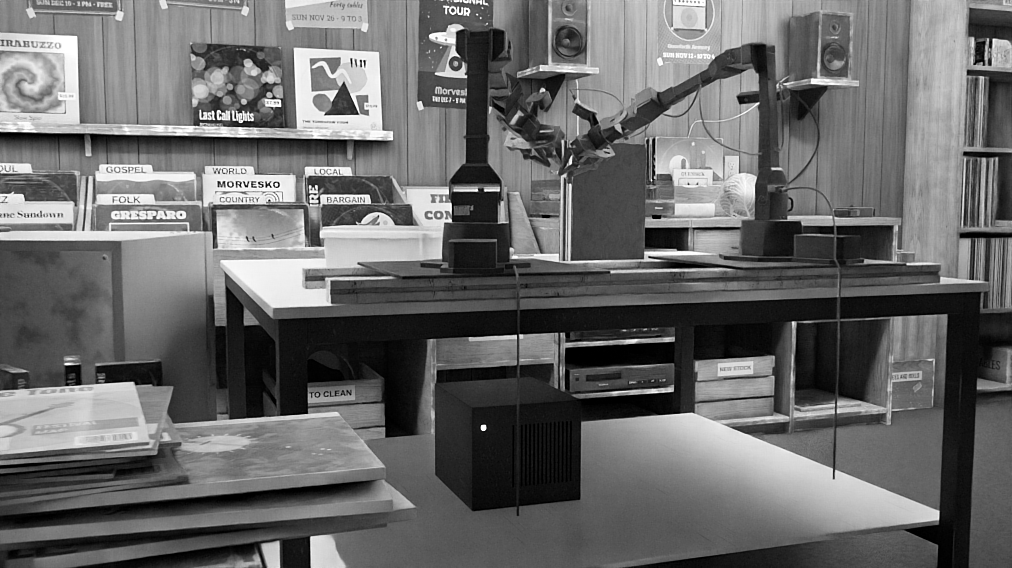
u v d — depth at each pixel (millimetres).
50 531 761
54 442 784
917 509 2250
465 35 1902
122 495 778
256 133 3552
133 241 1814
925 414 4320
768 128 2076
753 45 2065
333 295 1648
